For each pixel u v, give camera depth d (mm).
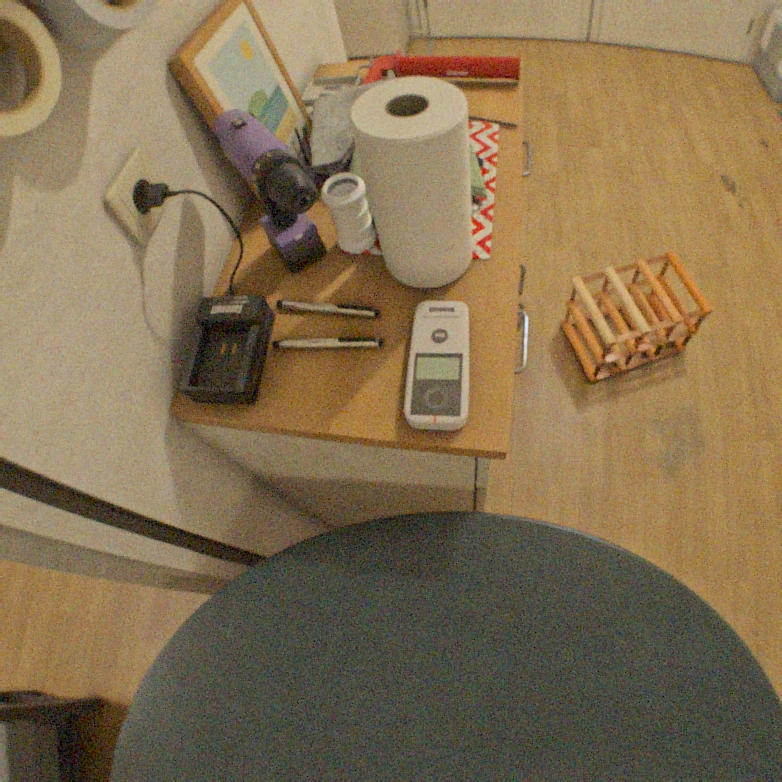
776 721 455
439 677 552
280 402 583
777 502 1229
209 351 603
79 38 315
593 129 1978
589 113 2032
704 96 2034
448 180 471
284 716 550
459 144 444
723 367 1433
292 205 462
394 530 640
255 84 629
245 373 558
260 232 712
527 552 604
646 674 516
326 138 712
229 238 701
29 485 487
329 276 655
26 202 350
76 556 566
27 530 381
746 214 1684
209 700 566
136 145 474
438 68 792
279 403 583
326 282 651
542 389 1489
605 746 486
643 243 1676
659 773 459
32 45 271
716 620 528
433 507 851
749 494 1255
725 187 1755
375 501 882
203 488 693
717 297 1543
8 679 1270
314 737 535
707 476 1300
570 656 541
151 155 502
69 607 1367
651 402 1421
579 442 1402
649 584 563
